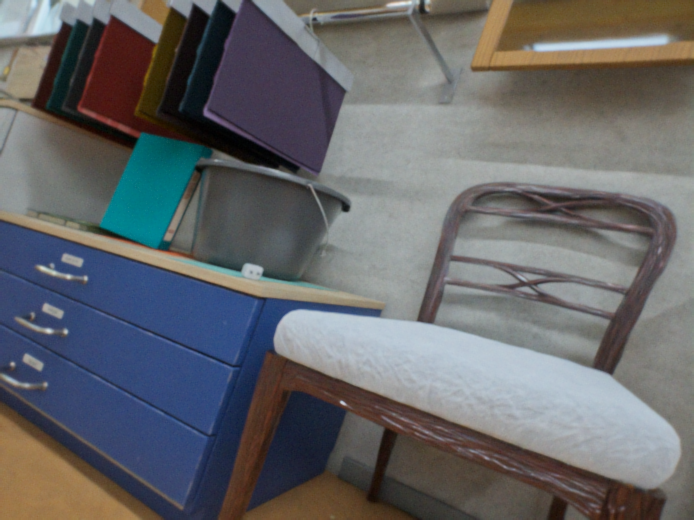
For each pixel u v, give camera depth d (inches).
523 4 36.69
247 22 33.85
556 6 35.38
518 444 17.45
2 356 38.84
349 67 50.87
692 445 30.58
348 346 21.22
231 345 27.48
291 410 33.86
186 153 40.63
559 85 39.56
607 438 16.04
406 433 19.46
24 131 49.40
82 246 36.77
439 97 44.80
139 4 72.37
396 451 39.64
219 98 33.23
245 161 48.32
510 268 35.88
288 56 38.26
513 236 38.76
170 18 37.43
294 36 38.05
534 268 35.11
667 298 32.82
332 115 45.31
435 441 18.80
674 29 31.20
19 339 38.20
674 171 34.24
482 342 26.17
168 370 29.50
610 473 16.09
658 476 15.52
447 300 40.29
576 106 38.53
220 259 34.87
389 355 20.23
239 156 47.12
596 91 38.03
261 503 33.88
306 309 31.86
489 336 38.01
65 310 36.05
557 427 16.69
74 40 44.26
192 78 34.29
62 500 29.24
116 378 31.66
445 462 37.57
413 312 41.53
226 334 27.84
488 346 24.43
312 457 38.84
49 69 45.42
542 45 35.25
